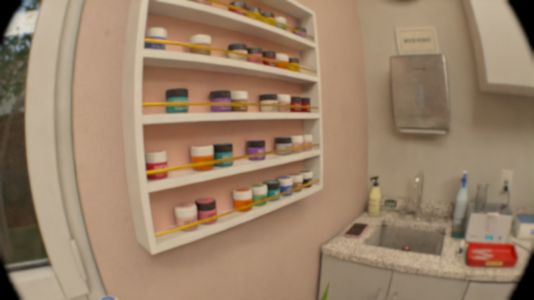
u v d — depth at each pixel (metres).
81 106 0.355
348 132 1.121
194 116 0.461
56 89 0.335
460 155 0.990
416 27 1.036
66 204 0.360
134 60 0.364
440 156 1.066
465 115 0.952
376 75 1.249
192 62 0.458
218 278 0.603
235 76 0.607
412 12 1.041
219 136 0.583
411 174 1.181
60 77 0.338
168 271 0.496
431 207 1.098
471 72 0.892
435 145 1.080
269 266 0.754
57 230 0.326
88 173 0.372
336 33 1.025
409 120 1.063
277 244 0.777
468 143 0.955
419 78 0.988
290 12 0.735
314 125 0.801
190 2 0.426
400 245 1.103
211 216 0.513
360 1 1.224
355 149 1.192
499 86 0.640
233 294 0.643
